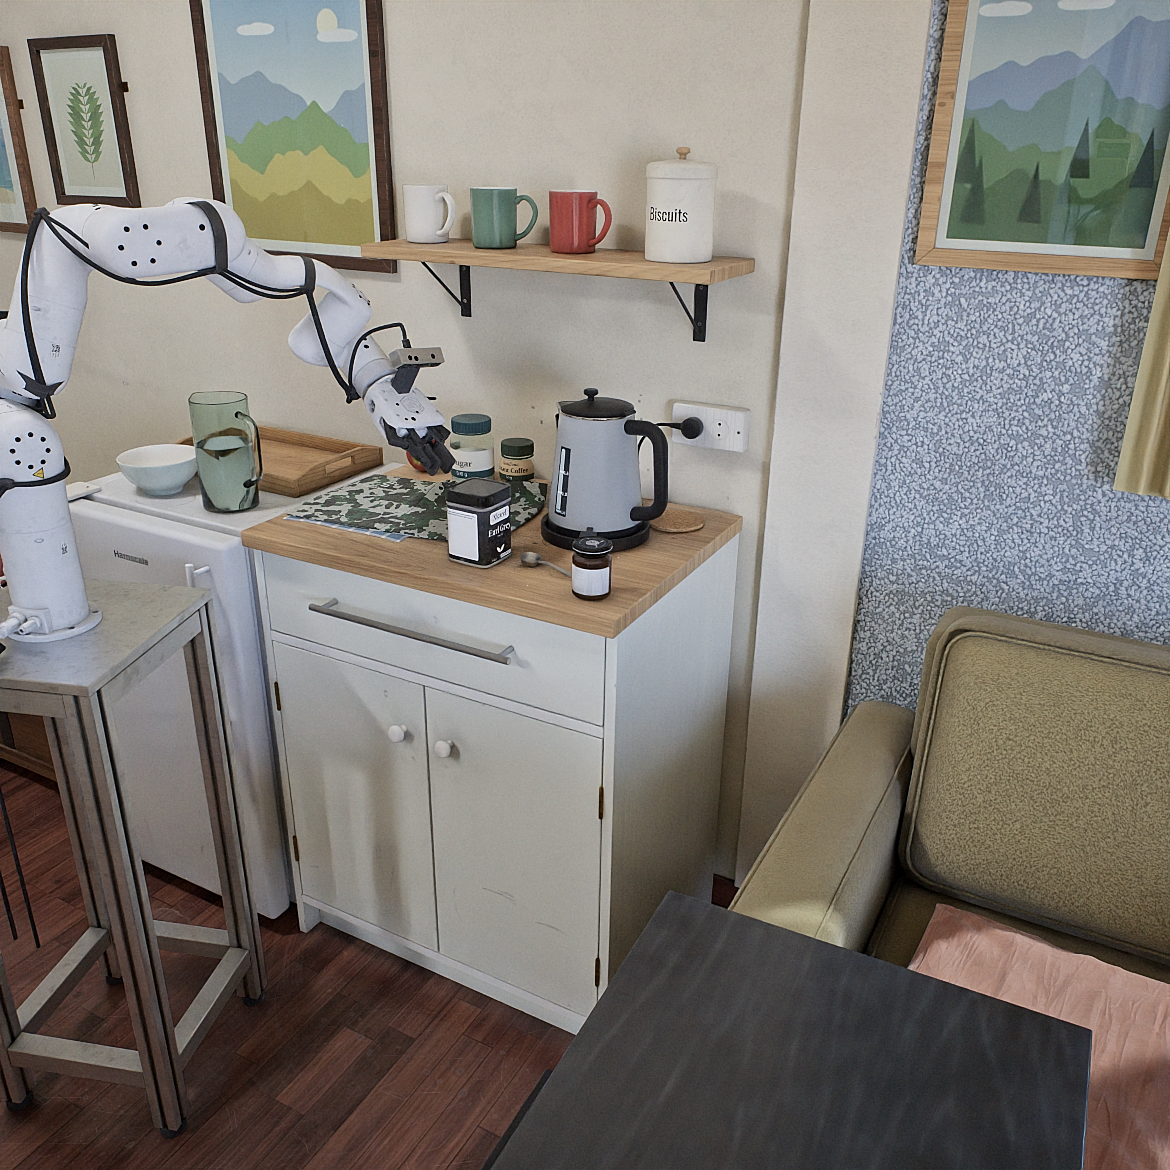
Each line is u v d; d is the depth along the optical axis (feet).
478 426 6.272
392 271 6.618
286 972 6.509
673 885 6.284
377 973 6.510
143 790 6.936
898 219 5.058
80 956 5.992
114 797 4.608
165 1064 5.223
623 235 5.844
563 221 5.521
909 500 5.575
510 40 5.770
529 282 6.233
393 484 6.388
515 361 6.472
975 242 4.973
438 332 6.675
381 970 6.534
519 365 6.468
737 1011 3.033
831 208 5.190
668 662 5.442
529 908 5.705
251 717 6.158
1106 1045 3.952
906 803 5.122
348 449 7.150
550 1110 2.718
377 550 5.445
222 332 7.592
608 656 4.849
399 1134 5.468
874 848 4.766
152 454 6.628
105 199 7.605
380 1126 5.510
